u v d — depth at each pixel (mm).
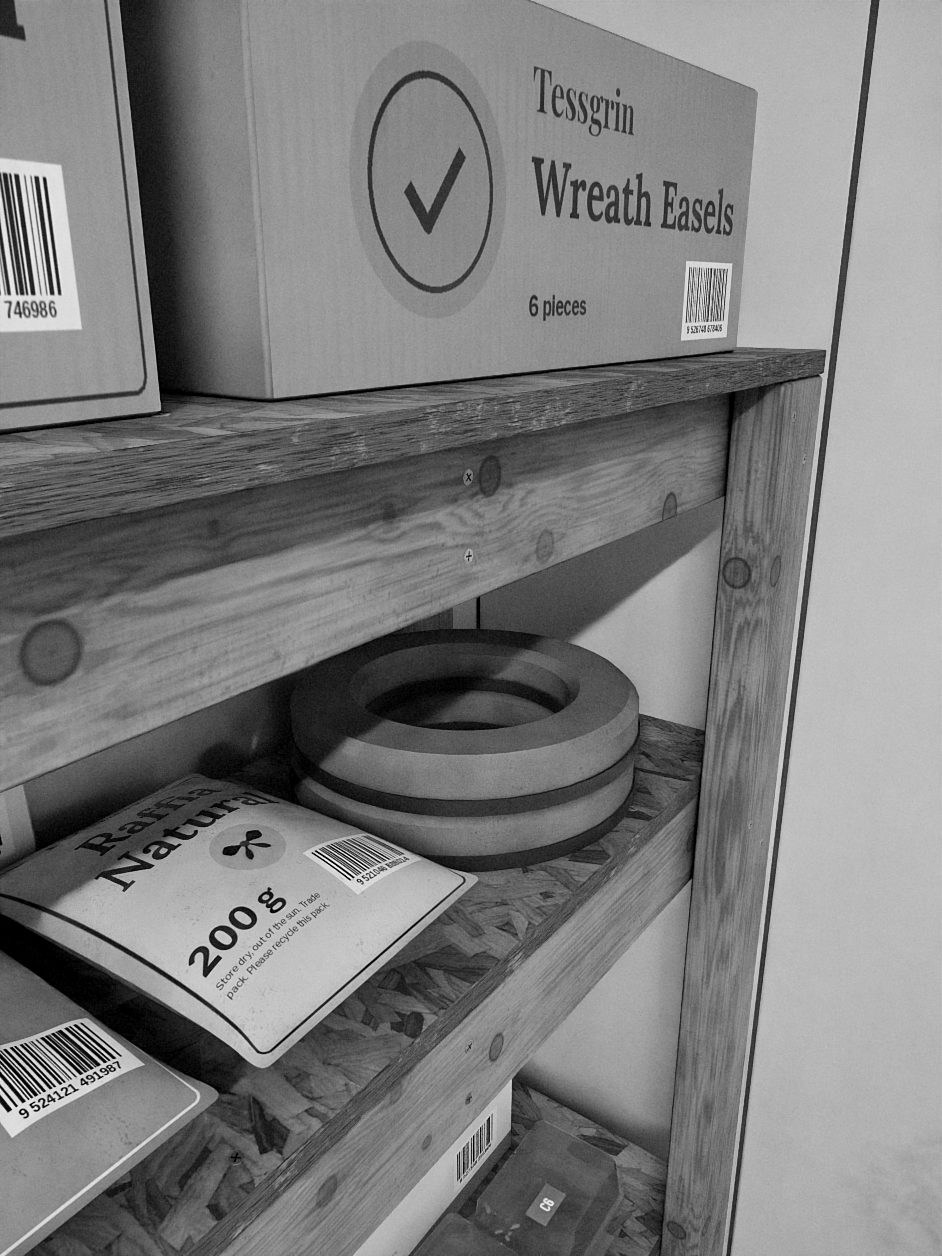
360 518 407
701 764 826
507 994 602
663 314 605
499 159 452
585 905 673
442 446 378
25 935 606
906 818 904
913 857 909
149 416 334
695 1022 875
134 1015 539
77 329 303
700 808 812
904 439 818
